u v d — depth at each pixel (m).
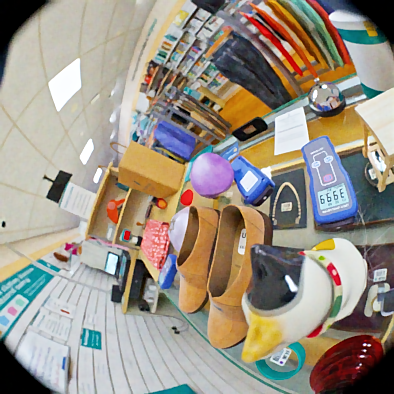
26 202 0.951
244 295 0.077
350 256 0.064
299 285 0.051
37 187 1.195
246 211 0.186
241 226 0.233
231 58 0.780
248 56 0.711
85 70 1.055
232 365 0.499
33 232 1.184
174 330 0.921
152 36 1.540
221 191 0.270
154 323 0.961
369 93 0.060
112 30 0.790
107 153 5.107
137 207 1.141
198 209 0.280
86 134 2.402
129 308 1.047
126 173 0.585
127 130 5.001
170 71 2.391
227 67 0.881
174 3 0.795
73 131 1.775
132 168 0.552
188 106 1.754
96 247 1.569
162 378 0.313
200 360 0.557
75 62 0.743
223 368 0.468
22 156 0.687
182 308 0.257
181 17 1.083
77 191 0.824
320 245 0.103
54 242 1.625
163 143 1.797
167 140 1.829
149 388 0.201
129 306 1.085
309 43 0.315
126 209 1.086
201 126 1.918
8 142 0.381
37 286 0.485
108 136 4.168
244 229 0.227
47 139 1.106
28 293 0.324
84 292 0.936
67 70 0.721
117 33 0.934
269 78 0.840
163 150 2.096
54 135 1.242
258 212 0.217
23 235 0.888
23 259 0.582
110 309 0.903
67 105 1.198
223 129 2.073
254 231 0.177
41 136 0.941
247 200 0.241
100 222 0.948
